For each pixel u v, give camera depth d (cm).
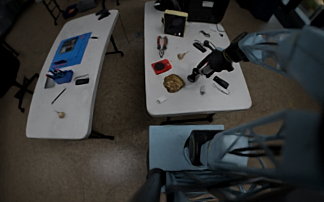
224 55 45.0
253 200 14.4
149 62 80.1
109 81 143.9
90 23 88.5
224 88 78.6
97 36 84.7
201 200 47.9
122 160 128.3
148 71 78.8
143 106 139.4
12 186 110.1
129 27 163.0
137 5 176.7
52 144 127.1
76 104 73.2
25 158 120.7
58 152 125.9
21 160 119.5
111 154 128.9
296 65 11.8
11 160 117.6
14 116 130.5
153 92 76.1
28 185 114.1
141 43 156.4
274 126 141.8
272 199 14.2
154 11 92.1
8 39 172.2
